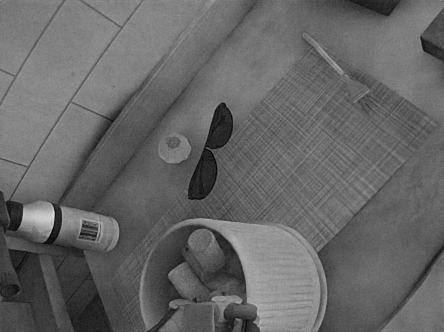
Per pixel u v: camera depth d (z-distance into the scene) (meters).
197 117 0.581
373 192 0.376
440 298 0.305
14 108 0.513
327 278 0.381
